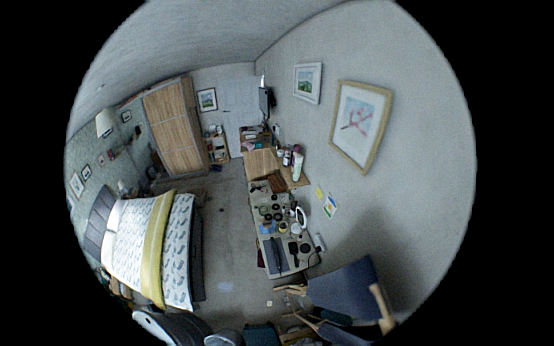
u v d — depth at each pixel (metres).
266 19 0.422
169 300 0.401
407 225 0.209
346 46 0.295
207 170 2.823
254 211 1.231
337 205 0.615
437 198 0.111
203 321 0.520
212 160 3.013
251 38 0.775
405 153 0.230
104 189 0.826
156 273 0.555
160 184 2.472
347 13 0.164
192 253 1.148
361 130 0.378
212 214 1.977
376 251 0.324
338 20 0.231
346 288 0.218
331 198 0.668
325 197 0.733
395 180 0.276
